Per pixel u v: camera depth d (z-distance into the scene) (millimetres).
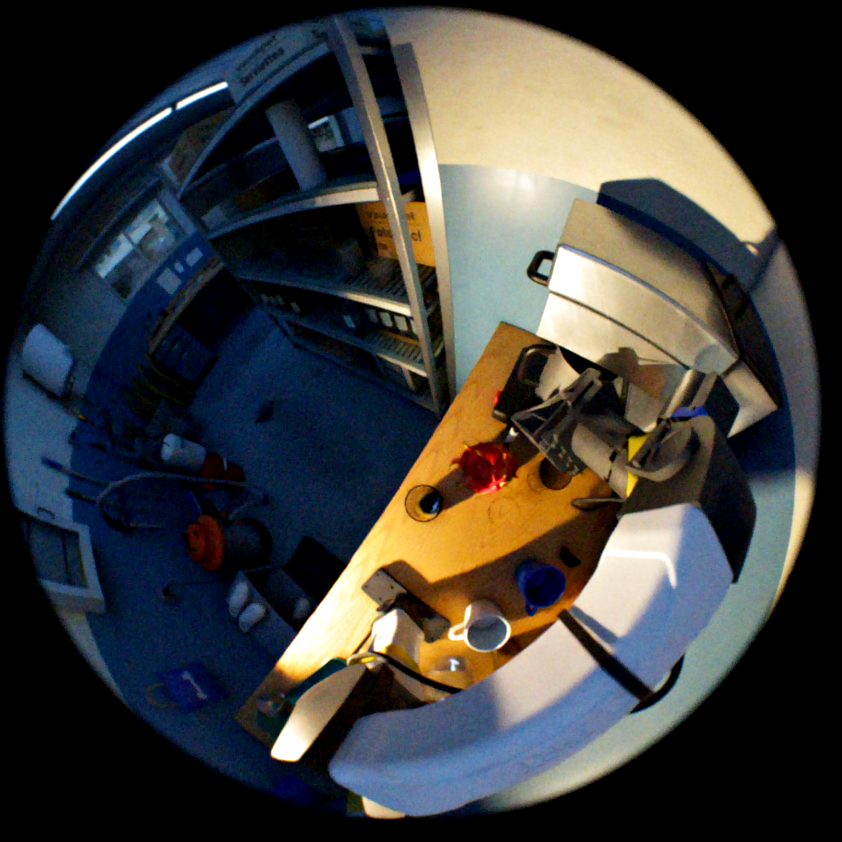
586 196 225
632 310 142
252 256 1214
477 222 405
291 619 1023
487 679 61
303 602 1051
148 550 668
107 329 1077
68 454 392
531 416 264
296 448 1597
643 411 255
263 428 1727
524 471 470
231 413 1877
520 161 235
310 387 1787
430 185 366
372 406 1615
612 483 146
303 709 59
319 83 188
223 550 933
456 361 976
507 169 262
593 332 192
